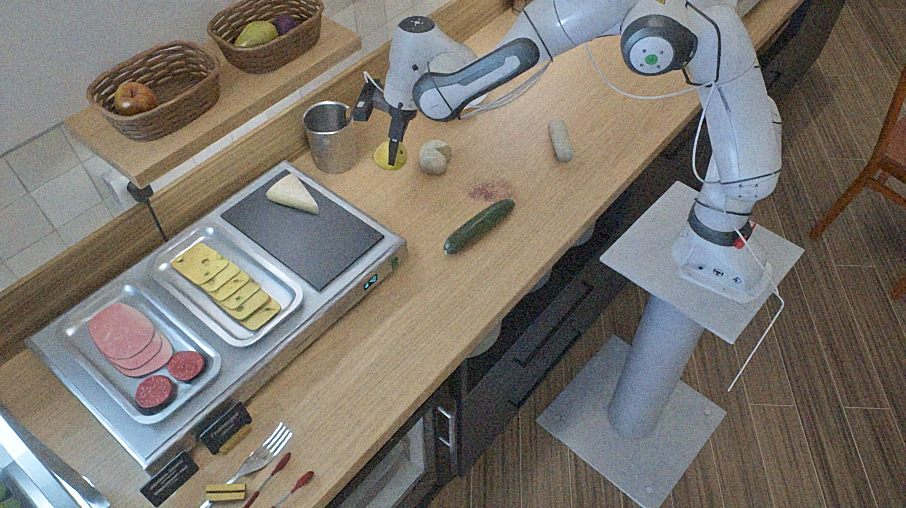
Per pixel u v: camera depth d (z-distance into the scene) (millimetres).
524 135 1803
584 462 2173
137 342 1304
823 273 2644
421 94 1273
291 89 1323
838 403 2303
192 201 1543
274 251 1448
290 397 1328
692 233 1509
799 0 2219
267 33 1306
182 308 1368
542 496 2106
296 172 1610
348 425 1292
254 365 1290
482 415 1851
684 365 1881
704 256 1506
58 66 1179
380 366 1371
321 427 1289
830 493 2114
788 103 3282
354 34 1400
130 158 1170
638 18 1127
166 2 1274
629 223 2053
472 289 1490
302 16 1409
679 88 1925
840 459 2182
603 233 1973
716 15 1146
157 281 1386
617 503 2093
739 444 2212
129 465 1245
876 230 2780
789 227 2791
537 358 2009
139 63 1242
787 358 2410
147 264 1413
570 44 1211
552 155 1755
